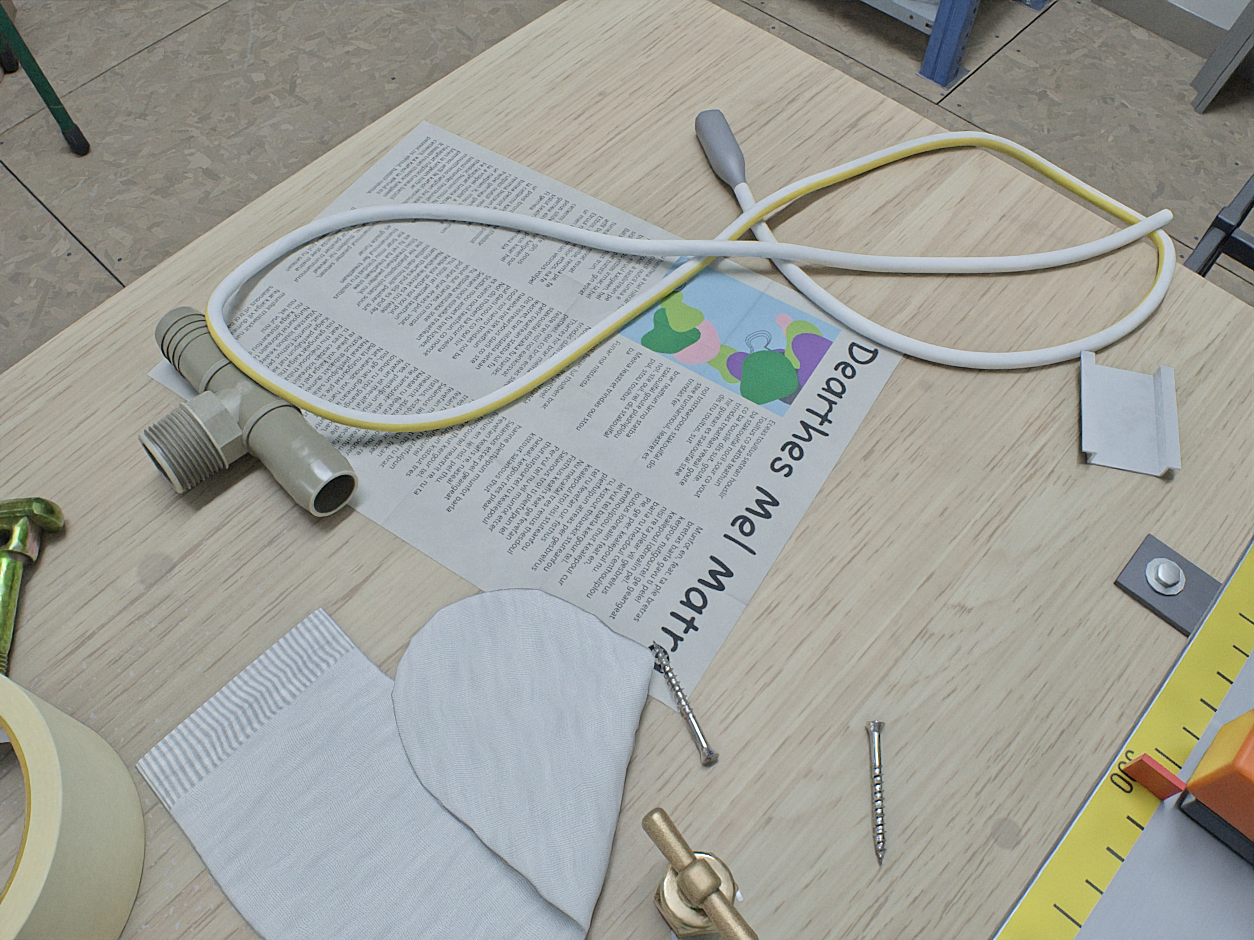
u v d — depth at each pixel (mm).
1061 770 289
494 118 439
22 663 308
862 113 440
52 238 1566
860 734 296
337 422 339
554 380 364
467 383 363
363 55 1794
